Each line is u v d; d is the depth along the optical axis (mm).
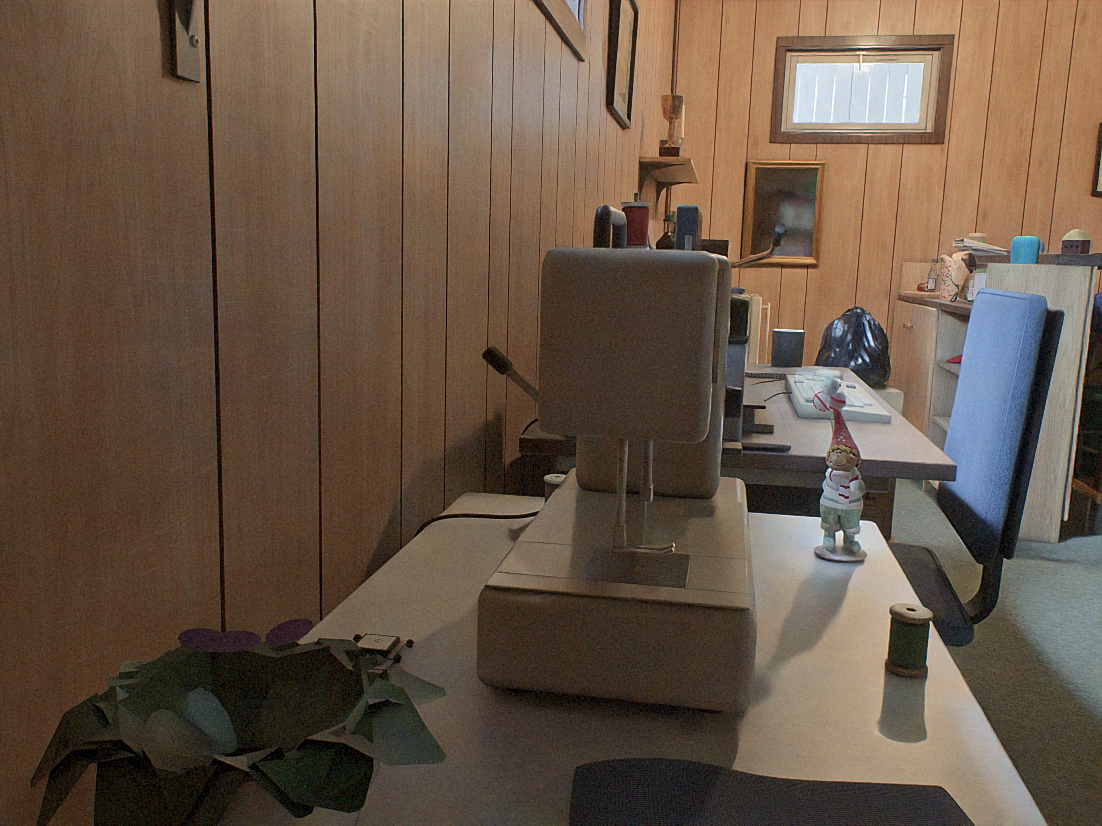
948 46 5085
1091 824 1821
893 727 588
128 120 580
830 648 704
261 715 426
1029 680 2441
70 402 542
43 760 370
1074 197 5103
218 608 719
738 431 1374
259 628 787
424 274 1162
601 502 801
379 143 991
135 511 609
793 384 1927
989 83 5089
